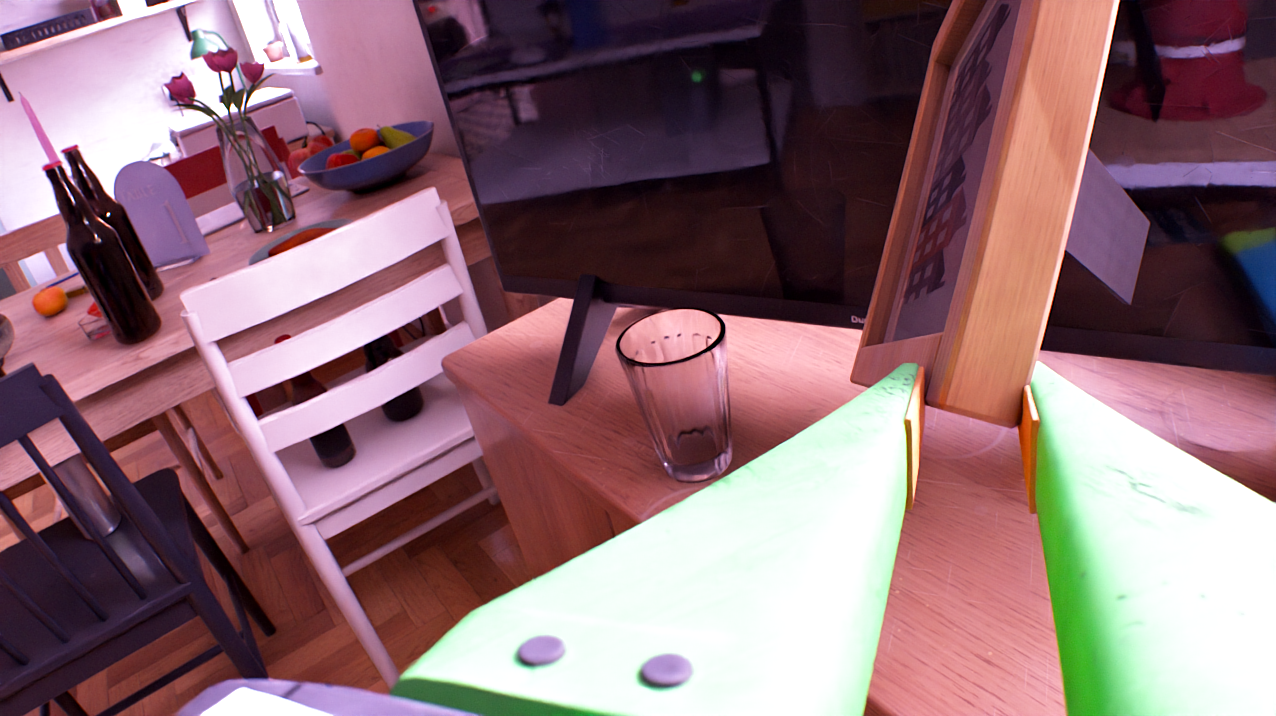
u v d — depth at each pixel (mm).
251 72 1439
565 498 637
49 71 2956
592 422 614
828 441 120
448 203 1398
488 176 667
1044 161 142
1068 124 142
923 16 413
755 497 101
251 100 2485
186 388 1228
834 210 507
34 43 2678
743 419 574
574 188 621
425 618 1572
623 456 568
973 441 496
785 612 72
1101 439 107
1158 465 95
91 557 1200
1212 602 63
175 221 1451
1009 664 354
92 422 1157
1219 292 398
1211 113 358
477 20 584
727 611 73
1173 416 468
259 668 1187
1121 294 301
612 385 654
